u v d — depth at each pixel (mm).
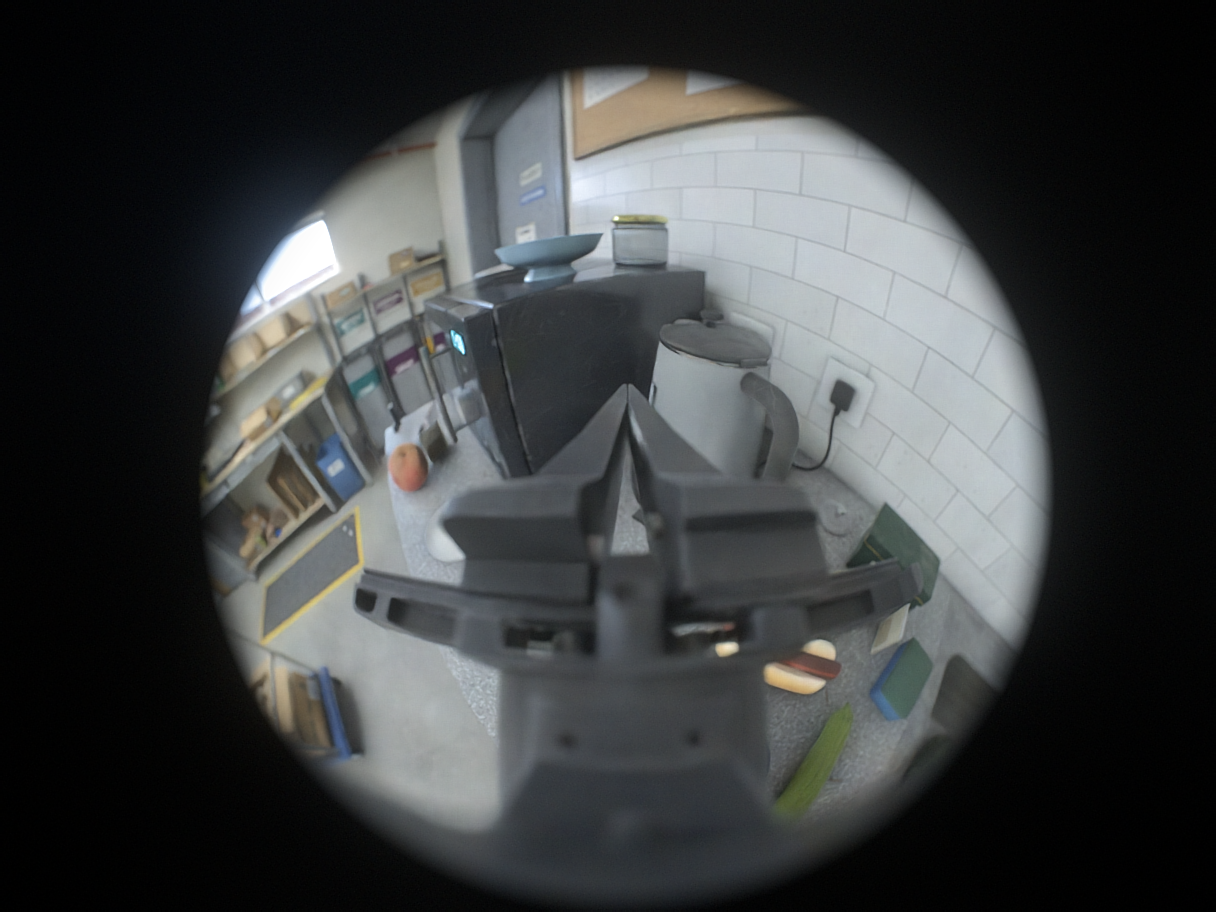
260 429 822
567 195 515
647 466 87
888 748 156
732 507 51
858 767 154
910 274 174
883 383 299
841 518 385
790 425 227
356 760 552
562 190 495
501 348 275
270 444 905
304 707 477
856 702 213
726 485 54
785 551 52
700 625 58
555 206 553
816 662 226
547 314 283
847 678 238
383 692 845
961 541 252
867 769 148
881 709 192
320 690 626
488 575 62
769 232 295
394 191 878
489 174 816
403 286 1491
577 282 279
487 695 251
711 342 261
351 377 1368
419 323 1610
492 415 316
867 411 346
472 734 814
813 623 64
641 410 100
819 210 211
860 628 278
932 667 185
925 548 257
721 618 55
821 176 169
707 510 51
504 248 259
